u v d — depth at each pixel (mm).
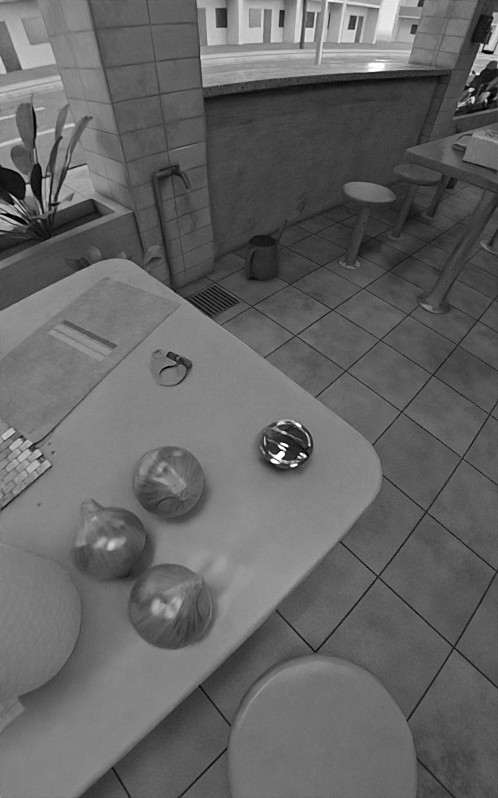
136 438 380
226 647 259
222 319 1599
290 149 1712
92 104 1021
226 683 781
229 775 391
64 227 1365
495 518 1014
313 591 915
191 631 226
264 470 356
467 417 1256
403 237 2104
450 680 759
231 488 345
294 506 332
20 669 188
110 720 226
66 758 210
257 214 1896
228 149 1462
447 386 1350
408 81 1952
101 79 898
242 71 1445
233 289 1740
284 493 341
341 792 375
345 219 2252
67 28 855
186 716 736
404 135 2358
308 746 410
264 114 1450
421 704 732
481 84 2759
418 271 1865
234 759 400
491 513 1025
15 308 532
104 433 385
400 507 1054
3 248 1276
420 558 955
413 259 1945
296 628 858
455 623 841
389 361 1434
